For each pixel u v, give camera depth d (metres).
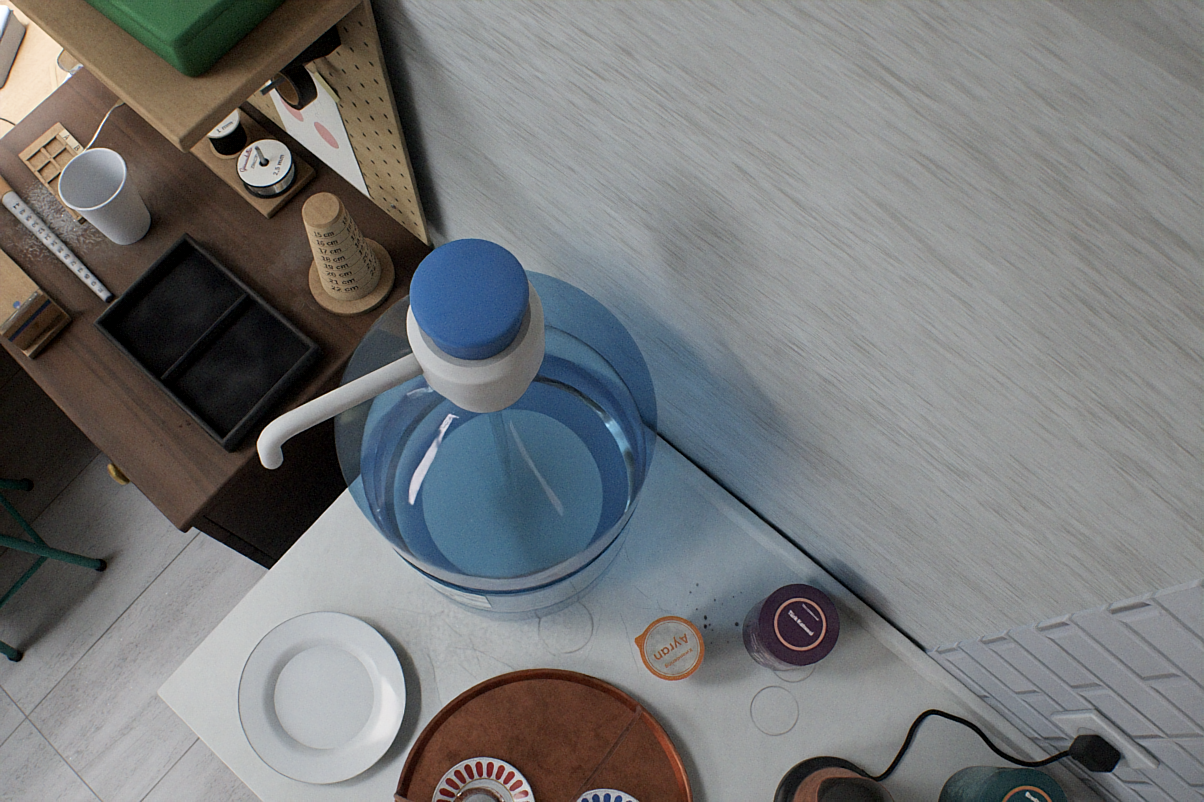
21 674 1.922
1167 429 0.500
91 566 1.955
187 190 1.206
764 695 1.072
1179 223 0.394
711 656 1.085
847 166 0.531
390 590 1.103
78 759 1.872
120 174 1.139
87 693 1.914
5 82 1.498
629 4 0.553
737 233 0.671
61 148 1.212
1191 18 0.319
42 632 1.951
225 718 1.054
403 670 1.075
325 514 1.129
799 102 0.517
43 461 2.068
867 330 0.648
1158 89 0.353
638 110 0.637
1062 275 0.473
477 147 0.870
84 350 1.136
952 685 1.043
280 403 1.118
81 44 0.702
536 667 1.079
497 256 0.582
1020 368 0.558
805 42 0.477
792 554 1.088
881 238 0.559
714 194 0.653
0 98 1.488
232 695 1.062
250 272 1.170
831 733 1.059
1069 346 0.510
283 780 1.035
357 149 1.033
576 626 1.093
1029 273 0.490
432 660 1.079
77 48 0.701
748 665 1.082
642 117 0.640
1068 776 1.011
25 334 1.102
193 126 0.679
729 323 0.790
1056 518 0.655
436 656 1.081
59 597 1.975
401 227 1.191
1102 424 0.540
